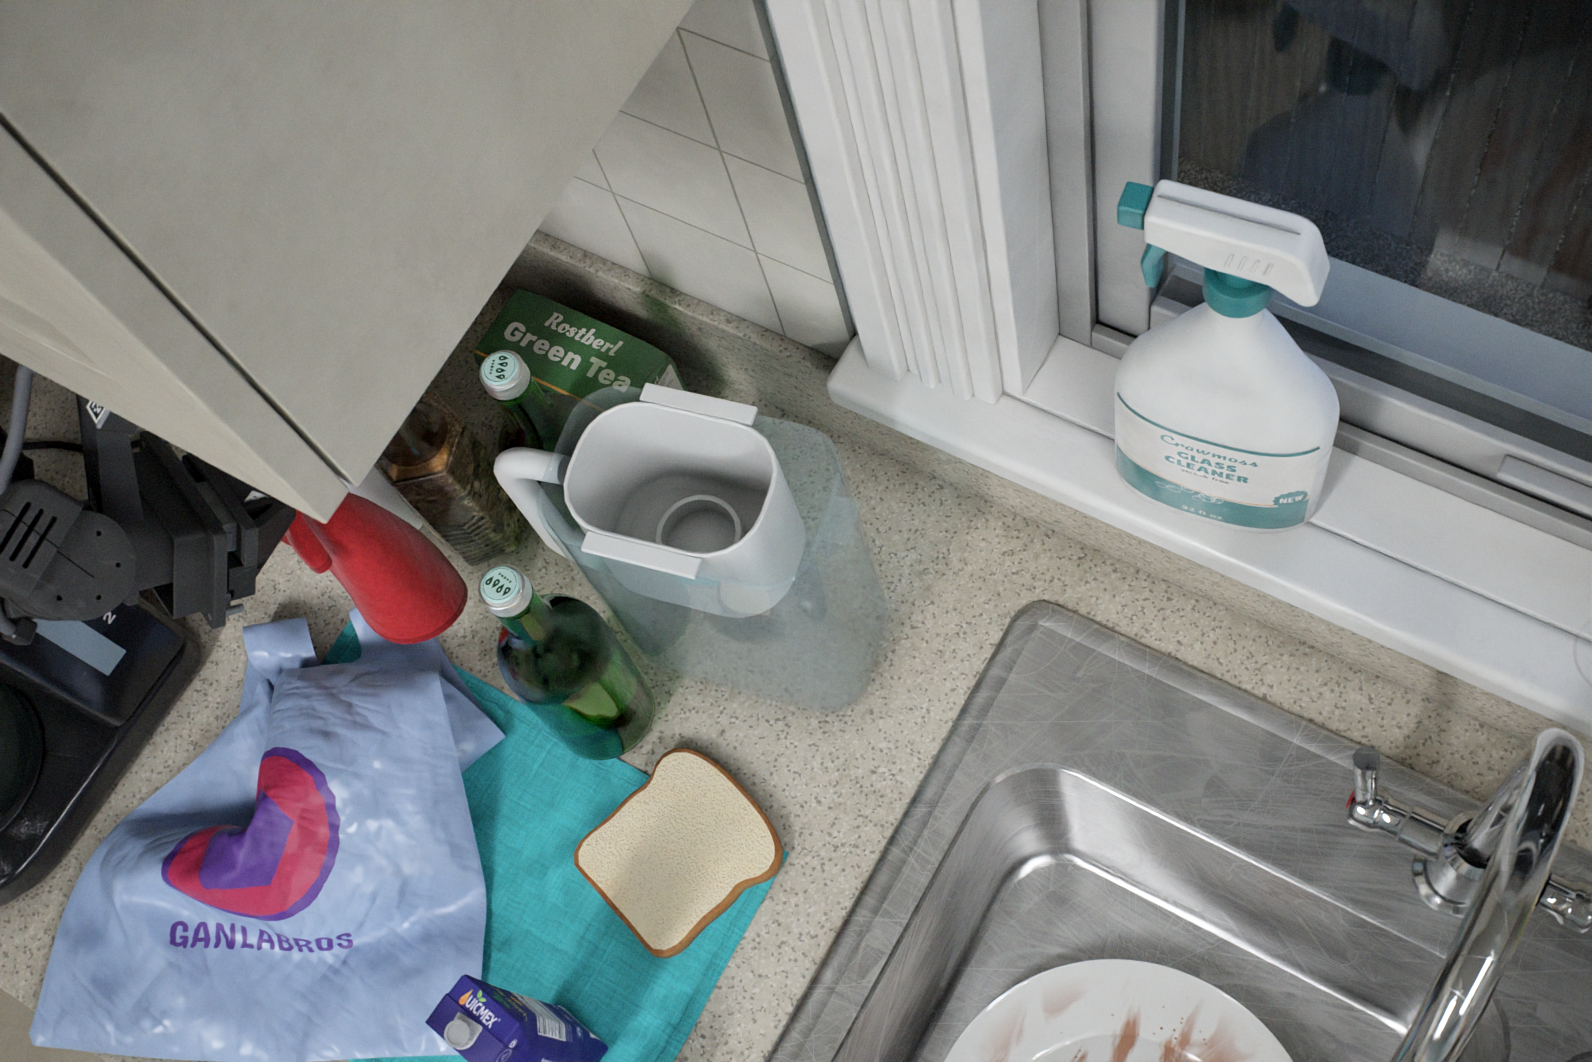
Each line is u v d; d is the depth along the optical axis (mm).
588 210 1186
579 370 1244
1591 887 1012
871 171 917
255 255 615
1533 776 771
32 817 1223
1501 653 992
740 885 1142
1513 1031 1044
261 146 595
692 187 1067
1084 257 1017
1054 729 1162
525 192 746
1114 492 1069
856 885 1145
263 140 595
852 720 1190
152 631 1217
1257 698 1148
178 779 1245
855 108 869
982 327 1017
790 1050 1107
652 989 1139
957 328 1027
